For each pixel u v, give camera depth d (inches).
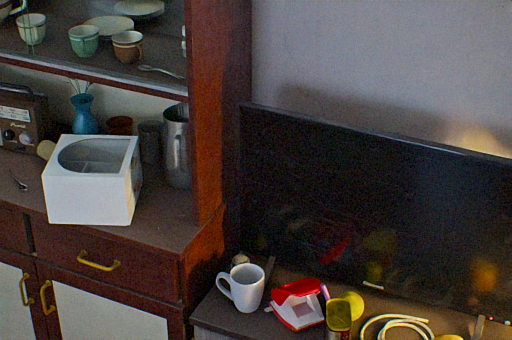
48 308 87.81
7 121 87.48
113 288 81.20
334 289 80.67
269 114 73.24
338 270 78.62
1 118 87.56
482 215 68.70
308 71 78.42
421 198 70.54
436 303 75.45
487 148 74.12
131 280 79.38
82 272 82.15
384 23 72.57
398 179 70.62
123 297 81.21
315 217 76.67
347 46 75.30
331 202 75.00
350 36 74.66
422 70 73.19
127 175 76.12
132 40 77.03
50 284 85.33
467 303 73.86
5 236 84.86
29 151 88.63
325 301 79.13
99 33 80.73
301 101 80.44
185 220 78.21
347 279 78.73
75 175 74.93
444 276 73.51
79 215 77.11
